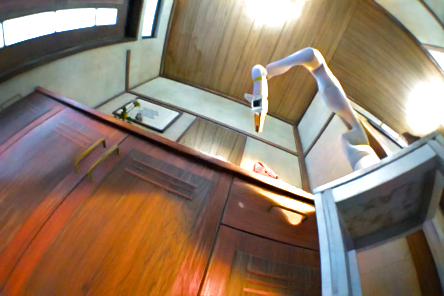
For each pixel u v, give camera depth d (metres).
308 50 0.624
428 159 0.182
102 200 0.338
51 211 0.260
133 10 1.020
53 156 0.353
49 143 0.373
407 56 1.100
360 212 0.341
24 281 0.127
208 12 1.417
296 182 1.214
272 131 1.684
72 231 0.257
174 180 0.455
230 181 0.520
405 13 0.708
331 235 0.249
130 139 0.515
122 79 1.318
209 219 0.406
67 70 0.719
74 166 0.343
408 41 0.998
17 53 0.363
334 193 0.301
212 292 0.279
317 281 0.338
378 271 0.400
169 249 0.319
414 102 1.351
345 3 1.047
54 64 0.602
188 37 1.619
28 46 0.410
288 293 0.306
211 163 0.539
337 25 1.217
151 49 1.508
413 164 0.203
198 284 0.285
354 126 0.534
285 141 1.618
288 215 0.485
